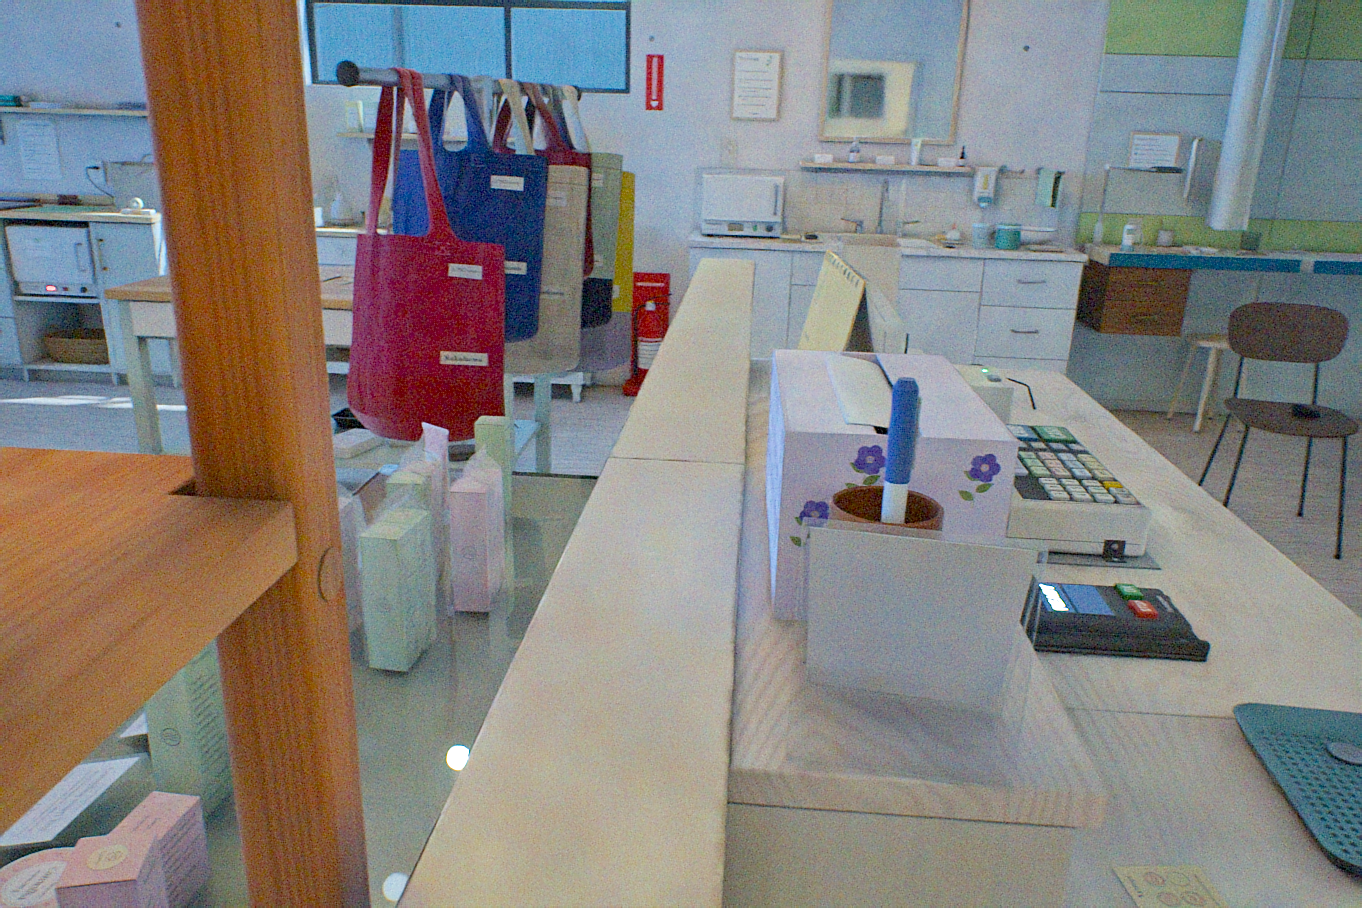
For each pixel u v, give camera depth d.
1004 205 5.092
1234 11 4.743
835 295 0.813
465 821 0.366
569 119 5.123
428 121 1.441
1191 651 0.884
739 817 0.426
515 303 1.577
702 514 0.663
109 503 0.283
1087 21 4.817
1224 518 1.228
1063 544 1.094
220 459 0.290
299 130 0.282
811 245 4.692
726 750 0.413
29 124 5.321
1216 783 0.720
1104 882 0.621
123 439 4.383
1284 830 0.673
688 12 4.929
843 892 0.434
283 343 0.282
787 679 0.487
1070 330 4.749
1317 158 4.913
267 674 0.312
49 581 0.236
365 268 1.493
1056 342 4.770
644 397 0.943
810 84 4.991
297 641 0.308
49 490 0.292
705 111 5.064
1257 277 4.872
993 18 4.842
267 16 0.261
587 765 0.400
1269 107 4.596
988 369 1.472
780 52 4.942
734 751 0.429
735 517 0.660
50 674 0.197
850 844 0.426
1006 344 4.790
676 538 0.623
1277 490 4.192
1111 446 1.502
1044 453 1.233
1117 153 4.971
